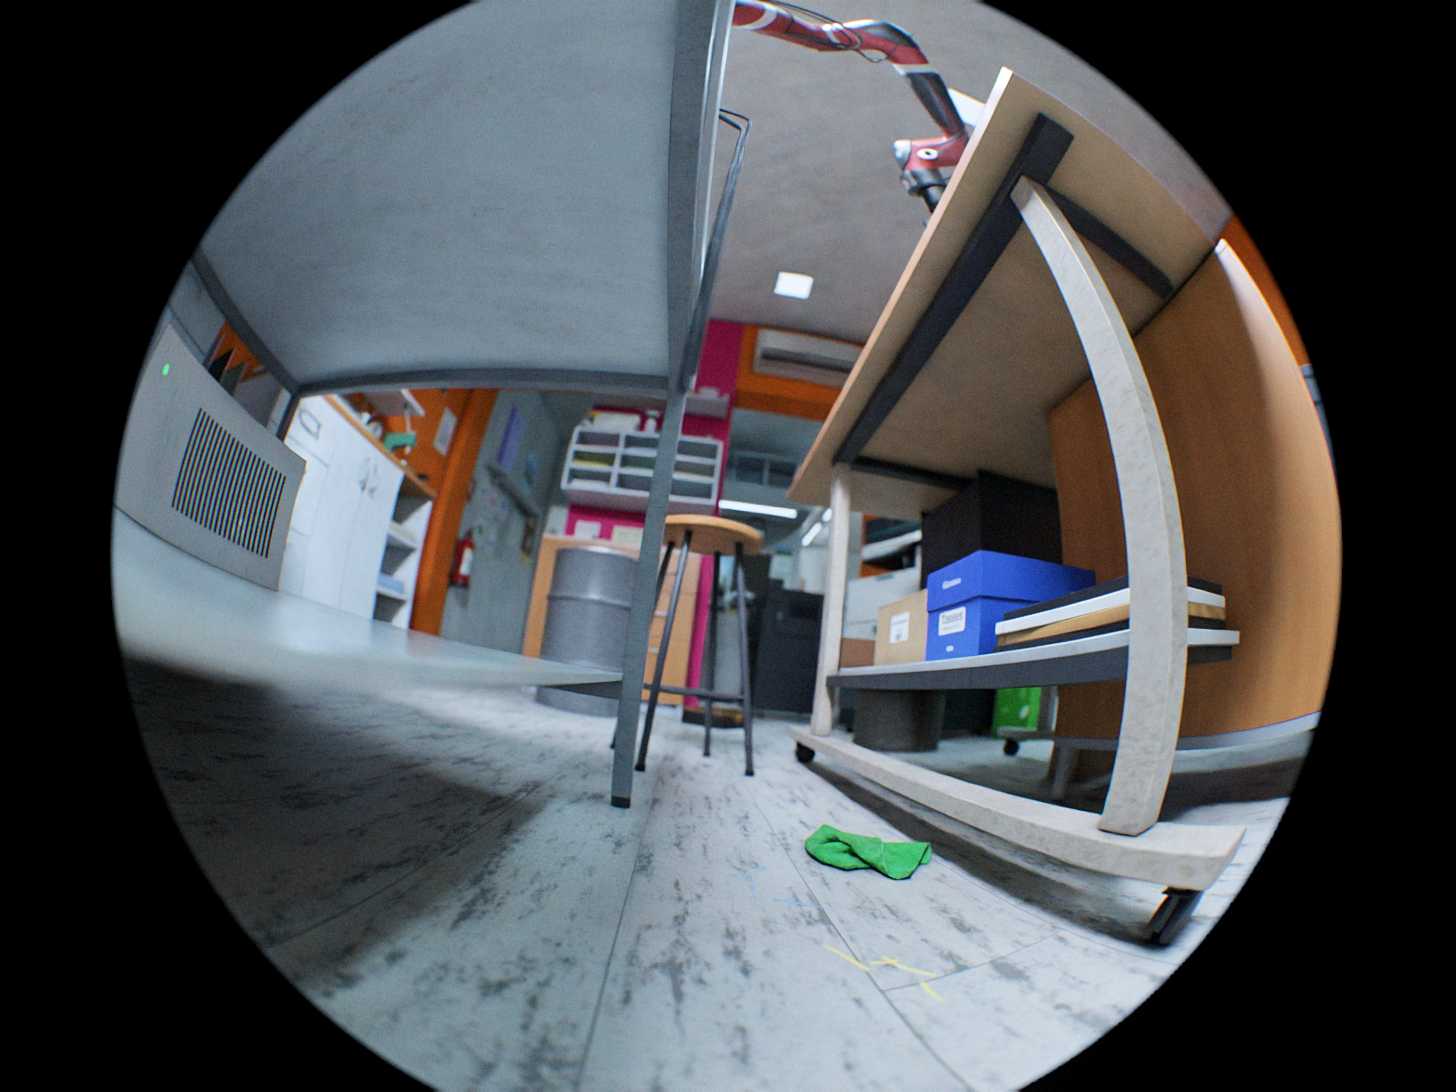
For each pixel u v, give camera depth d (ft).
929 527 5.746
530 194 1.507
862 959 0.912
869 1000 0.674
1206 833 0.403
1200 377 1.411
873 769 2.641
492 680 0.761
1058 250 1.218
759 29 1.201
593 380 2.963
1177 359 1.609
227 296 1.143
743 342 12.123
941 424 3.985
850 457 4.697
